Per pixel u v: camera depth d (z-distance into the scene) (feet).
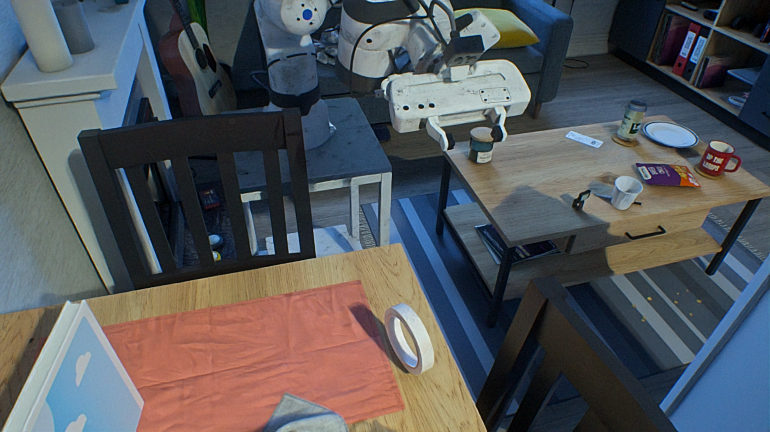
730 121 9.245
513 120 9.320
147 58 5.695
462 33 2.231
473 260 5.749
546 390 2.125
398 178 7.803
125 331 2.483
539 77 8.615
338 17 8.562
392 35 2.388
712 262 6.107
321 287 2.733
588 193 4.858
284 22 3.075
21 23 3.043
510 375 2.270
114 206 3.132
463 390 2.259
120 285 4.473
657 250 5.891
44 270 3.458
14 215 3.166
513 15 8.480
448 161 5.774
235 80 10.002
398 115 2.164
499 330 5.517
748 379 2.747
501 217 4.879
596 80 10.803
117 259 4.284
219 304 2.634
